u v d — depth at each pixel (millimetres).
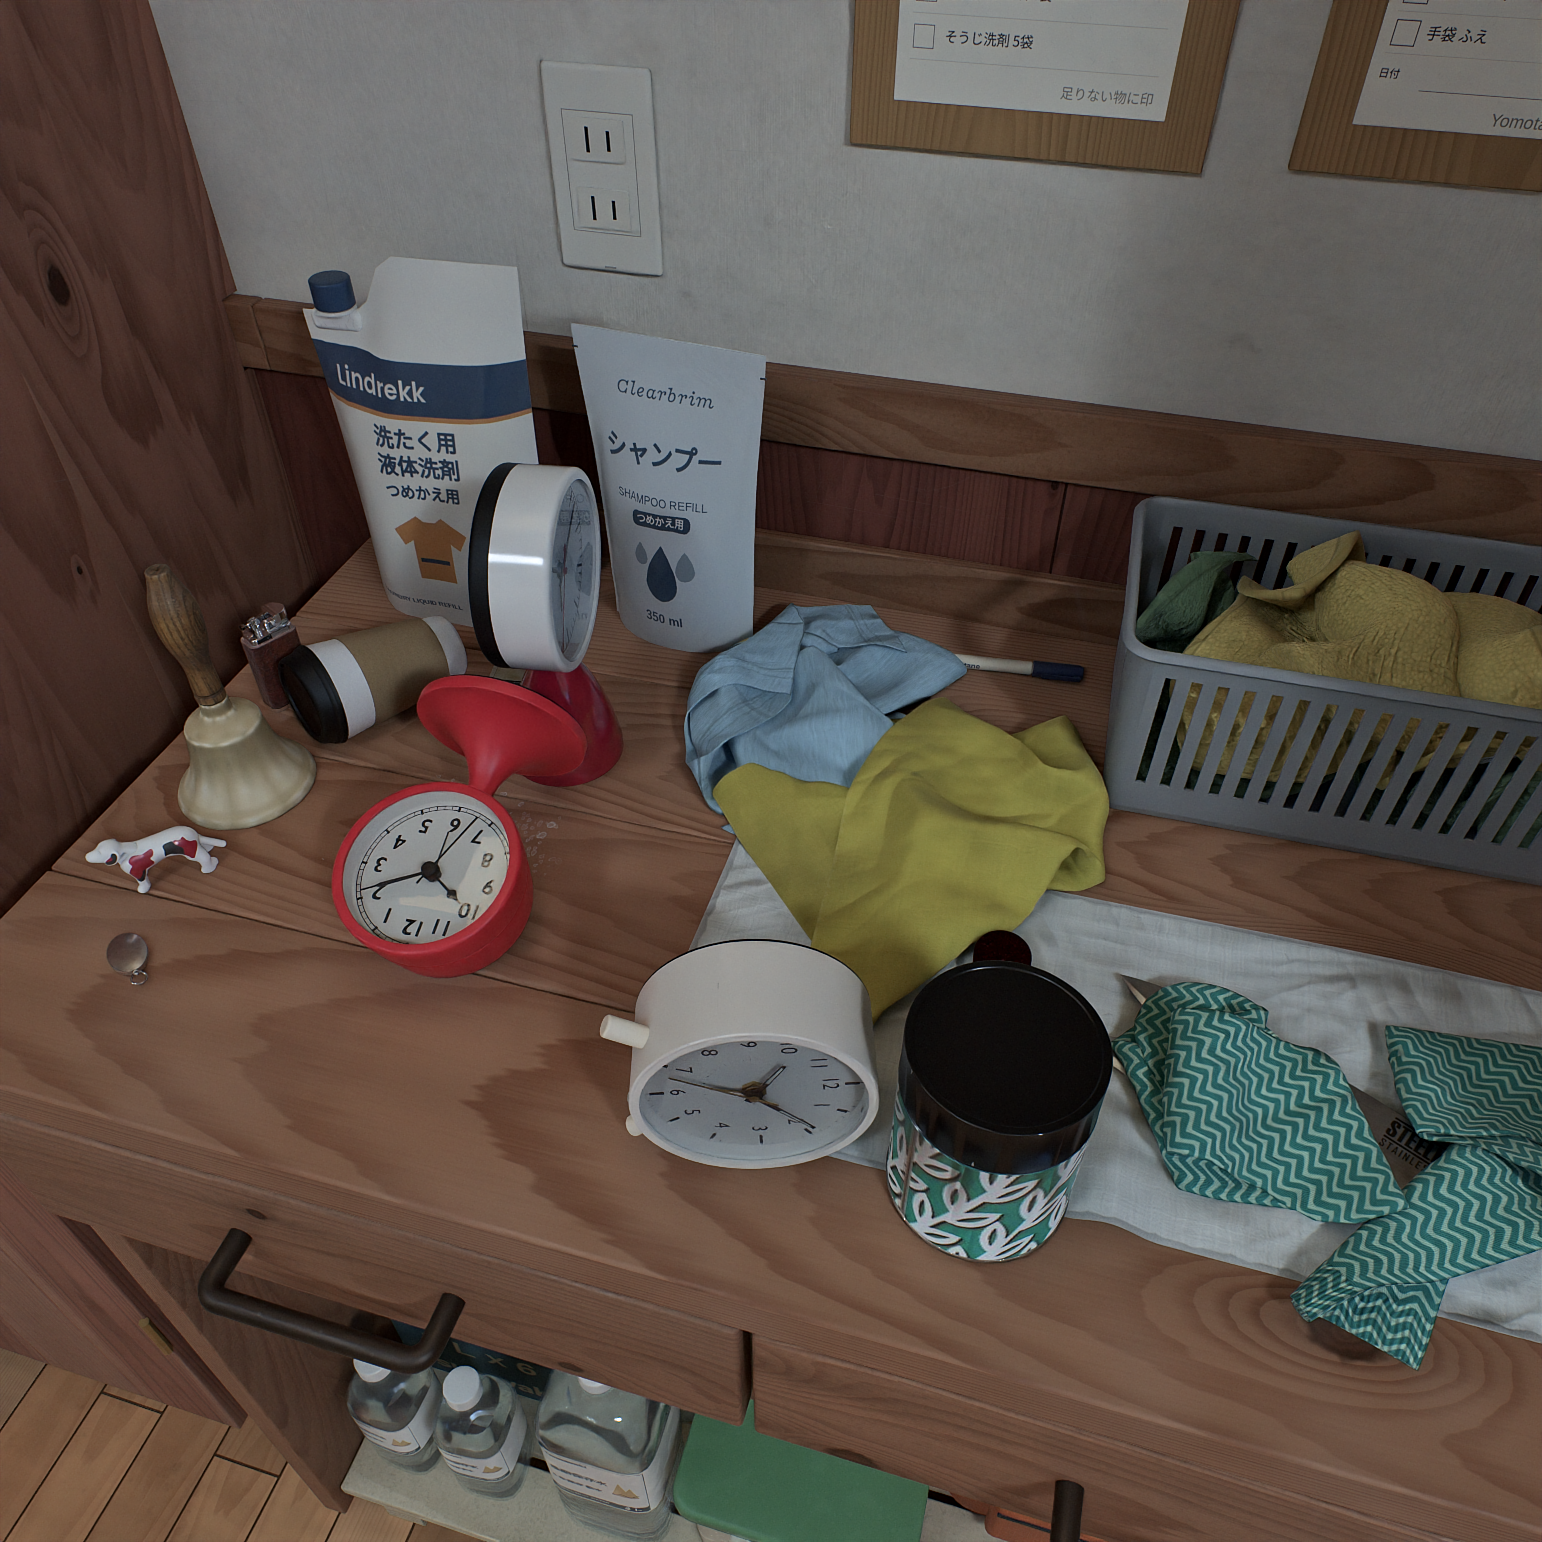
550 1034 624
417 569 846
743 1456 1019
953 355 773
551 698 725
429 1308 642
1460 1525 477
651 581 820
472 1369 1040
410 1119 589
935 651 833
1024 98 659
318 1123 587
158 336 825
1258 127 644
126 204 777
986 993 510
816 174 723
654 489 778
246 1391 966
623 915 682
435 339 747
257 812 730
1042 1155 474
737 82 701
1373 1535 503
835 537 881
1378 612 677
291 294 880
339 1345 600
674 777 764
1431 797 690
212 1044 620
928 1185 513
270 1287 969
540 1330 617
